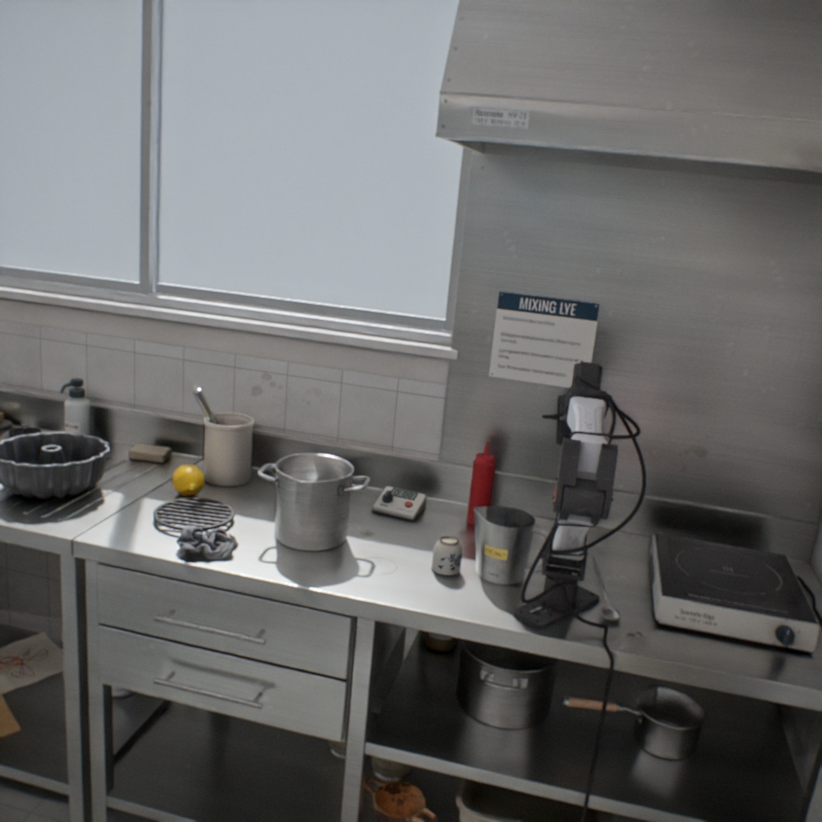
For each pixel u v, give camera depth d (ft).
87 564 5.711
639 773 5.475
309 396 7.060
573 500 4.408
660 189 5.987
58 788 6.324
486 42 4.638
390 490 6.579
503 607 5.235
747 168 5.787
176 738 6.939
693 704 5.880
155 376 7.366
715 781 5.459
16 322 7.584
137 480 6.733
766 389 6.148
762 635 5.033
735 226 5.927
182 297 7.399
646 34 4.483
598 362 6.395
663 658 4.808
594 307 6.283
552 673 5.841
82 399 7.309
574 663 6.727
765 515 6.355
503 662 6.459
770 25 4.374
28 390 7.725
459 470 6.838
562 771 5.429
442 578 5.549
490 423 6.719
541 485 6.702
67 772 6.419
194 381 7.286
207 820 6.088
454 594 5.344
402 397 6.864
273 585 5.292
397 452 6.989
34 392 7.711
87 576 5.737
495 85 4.563
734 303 6.056
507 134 4.584
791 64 4.302
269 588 5.305
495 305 6.477
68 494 6.223
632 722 6.018
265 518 6.237
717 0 4.461
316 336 6.850
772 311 6.006
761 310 6.023
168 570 5.457
